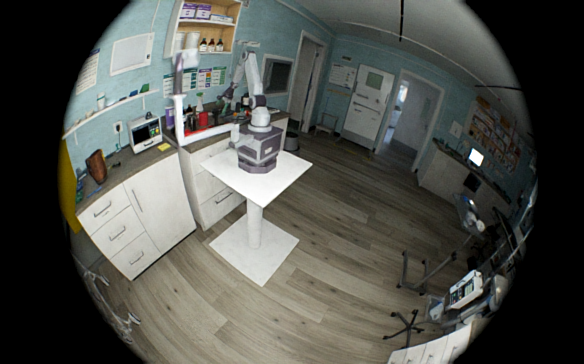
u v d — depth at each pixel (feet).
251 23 4.328
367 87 10.000
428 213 7.637
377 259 5.110
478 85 4.597
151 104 3.078
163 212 3.223
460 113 7.701
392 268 4.811
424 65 7.825
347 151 11.771
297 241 5.309
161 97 3.269
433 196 9.237
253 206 3.790
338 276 4.494
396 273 4.637
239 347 2.330
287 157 3.779
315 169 9.068
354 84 10.322
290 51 7.021
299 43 7.193
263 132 2.863
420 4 2.064
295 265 4.636
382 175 9.992
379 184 9.067
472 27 1.173
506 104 3.051
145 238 2.795
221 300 3.279
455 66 5.072
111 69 1.349
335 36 9.898
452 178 8.304
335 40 10.143
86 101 1.075
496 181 7.014
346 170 9.594
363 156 11.669
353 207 7.162
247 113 4.997
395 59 8.792
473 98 6.472
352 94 10.735
